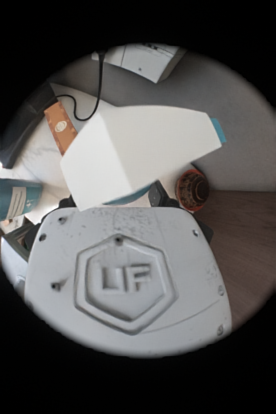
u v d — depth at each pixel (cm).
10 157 12.2
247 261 15.3
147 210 6.2
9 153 11.6
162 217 5.9
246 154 15.6
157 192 10.8
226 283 16.4
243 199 24.7
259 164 14.5
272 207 14.9
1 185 6.5
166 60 5.5
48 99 12.4
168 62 5.8
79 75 12.1
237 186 26.8
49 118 9.6
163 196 9.8
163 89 13.5
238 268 16.3
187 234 5.3
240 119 10.3
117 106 23.7
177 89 12.3
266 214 16.0
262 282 8.9
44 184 20.5
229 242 22.8
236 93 6.7
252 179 19.6
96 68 10.3
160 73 8.1
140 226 5.2
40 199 20.4
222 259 21.7
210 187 39.4
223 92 8.1
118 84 15.2
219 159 23.4
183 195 26.2
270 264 9.6
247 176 20.3
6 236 15.7
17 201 11.1
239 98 7.1
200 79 8.1
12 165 14.1
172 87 12.3
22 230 25.9
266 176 14.8
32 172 18.6
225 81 6.0
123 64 7.4
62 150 11.5
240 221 22.8
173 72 8.9
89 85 16.4
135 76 12.0
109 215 5.4
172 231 5.2
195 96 11.9
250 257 15.2
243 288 11.9
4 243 13.9
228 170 24.3
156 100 17.1
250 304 7.7
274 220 13.3
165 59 5.4
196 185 24.6
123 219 5.3
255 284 10.1
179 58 5.4
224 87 7.1
